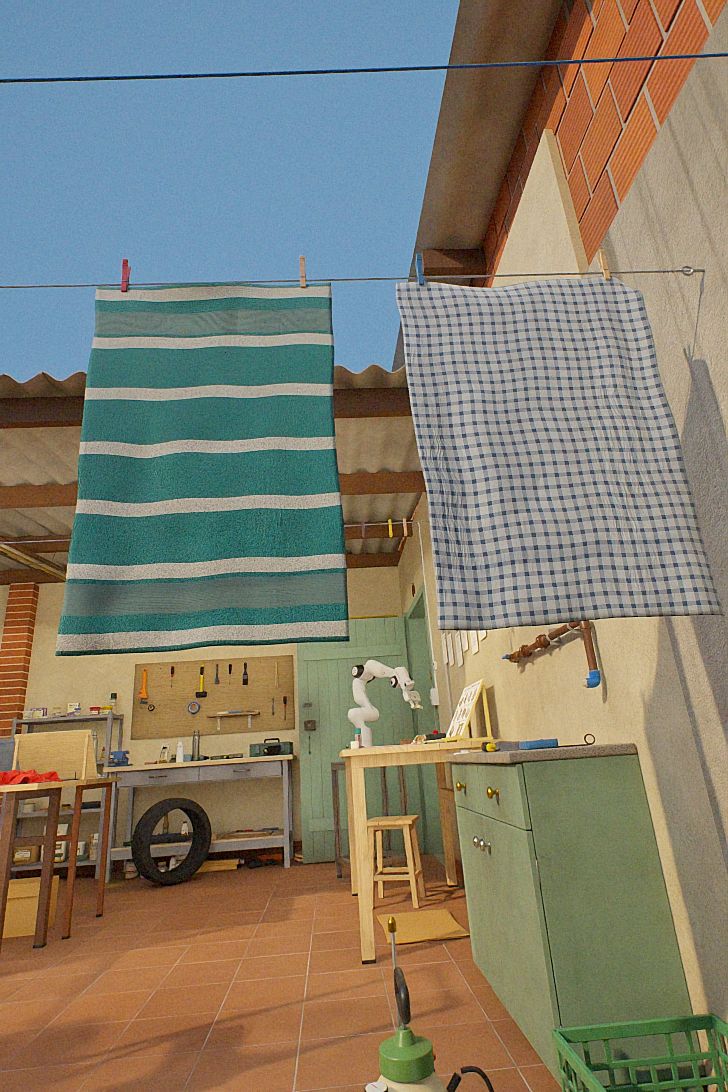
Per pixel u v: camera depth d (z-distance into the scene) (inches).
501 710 109.55
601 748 61.16
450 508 39.42
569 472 40.57
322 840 197.36
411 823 135.25
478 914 79.77
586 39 67.69
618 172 62.37
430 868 174.01
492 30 75.28
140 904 153.33
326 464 39.75
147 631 35.40
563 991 53.77
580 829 58.54
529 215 84.54
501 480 39.80
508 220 97.23
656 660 57.11
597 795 59.71
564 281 46.55
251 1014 80.58
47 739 138.22
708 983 51.30
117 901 158.99
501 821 67.74
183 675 232.85
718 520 47.27
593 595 37.60
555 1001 53.53
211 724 227.03
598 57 65.31
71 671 231.88
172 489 38.66
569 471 40.60
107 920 138.89
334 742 208.28
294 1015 79.28
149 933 125.07
